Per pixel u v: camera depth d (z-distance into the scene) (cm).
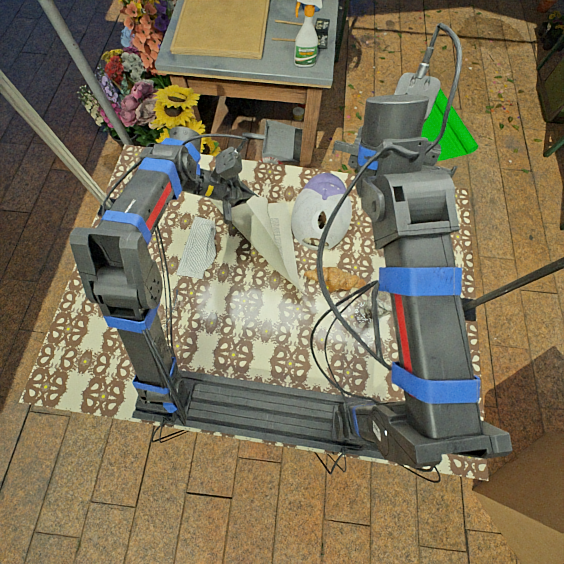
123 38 197.6
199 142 61.6
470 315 81.2
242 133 173.4
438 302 28.1
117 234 38.2
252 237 83.7
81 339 79.3
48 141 67.0
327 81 115.8
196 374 72.7
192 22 122.4
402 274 28.8
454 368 27.5
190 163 55.5
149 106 148.2
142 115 150.2
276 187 95.9
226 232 90.3
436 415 27.1
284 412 70.8
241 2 127.0
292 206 93.6
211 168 98.1
